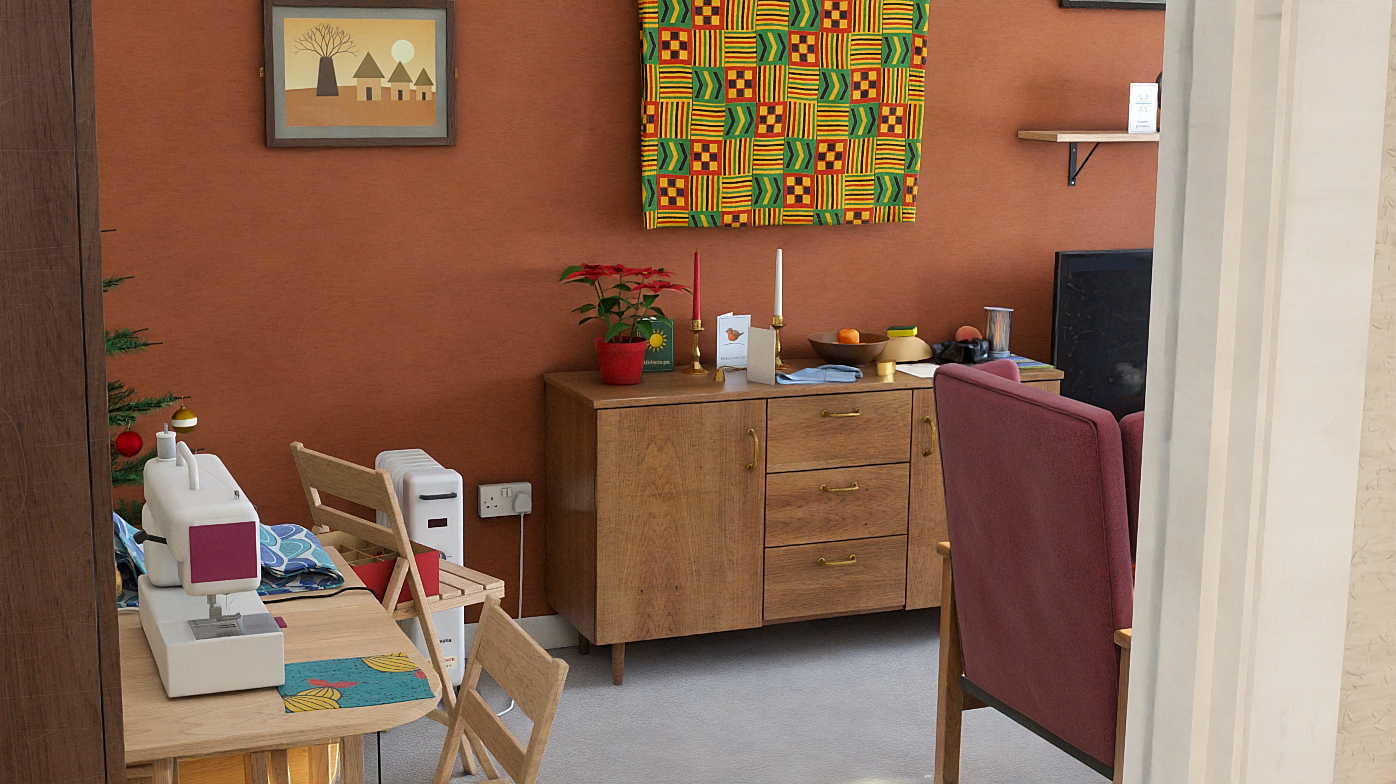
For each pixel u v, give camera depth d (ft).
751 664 17.161
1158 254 3.588
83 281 5.531
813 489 16.700
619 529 16.044
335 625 10.093
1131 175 19.169
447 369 16.743
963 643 13.426
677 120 16.878
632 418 15.915
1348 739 3.570
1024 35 18.411
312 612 10.315
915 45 17.662
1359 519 3.485
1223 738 3.483
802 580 16.815
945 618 13.557
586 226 17.014
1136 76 18.990
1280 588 3.393
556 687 9.325
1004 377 13.106
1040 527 12.004
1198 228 3.406
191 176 15.605
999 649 12.859
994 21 18.256
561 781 14.357
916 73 17.720
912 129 17.810
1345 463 3.381
